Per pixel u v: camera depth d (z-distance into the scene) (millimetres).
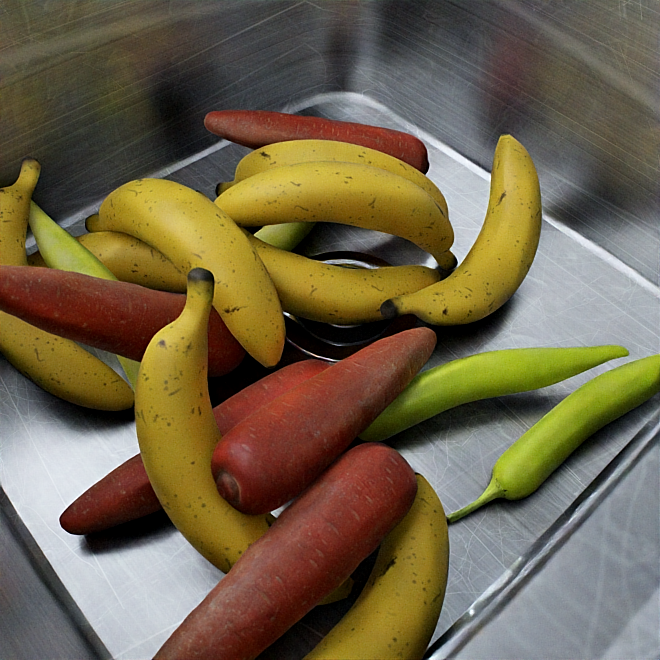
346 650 276
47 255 388
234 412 346
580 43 411
